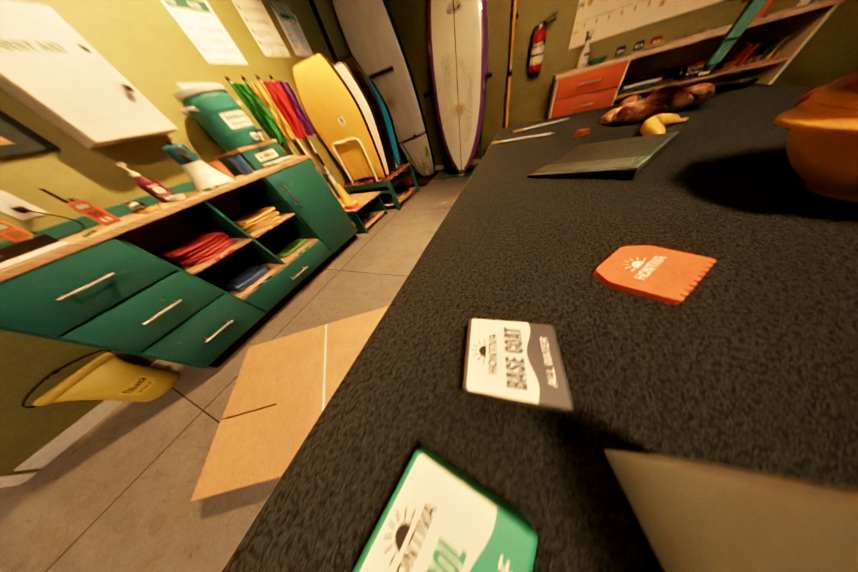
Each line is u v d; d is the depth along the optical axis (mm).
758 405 122
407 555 98
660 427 125
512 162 565
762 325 152
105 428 1045
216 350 1113
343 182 2353
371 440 153
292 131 1576
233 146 1243
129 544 681
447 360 186
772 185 262
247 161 1277
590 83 1783
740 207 246
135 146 1072
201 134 1281
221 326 1118
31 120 840
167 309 900
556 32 1879
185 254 1014
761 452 109
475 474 127
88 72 854
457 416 152
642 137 437
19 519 815
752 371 134
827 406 116
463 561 93
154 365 1228
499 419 145
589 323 182
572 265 237
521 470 124
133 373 1032
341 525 124
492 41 2035
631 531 101
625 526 102
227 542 632
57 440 981
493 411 150
